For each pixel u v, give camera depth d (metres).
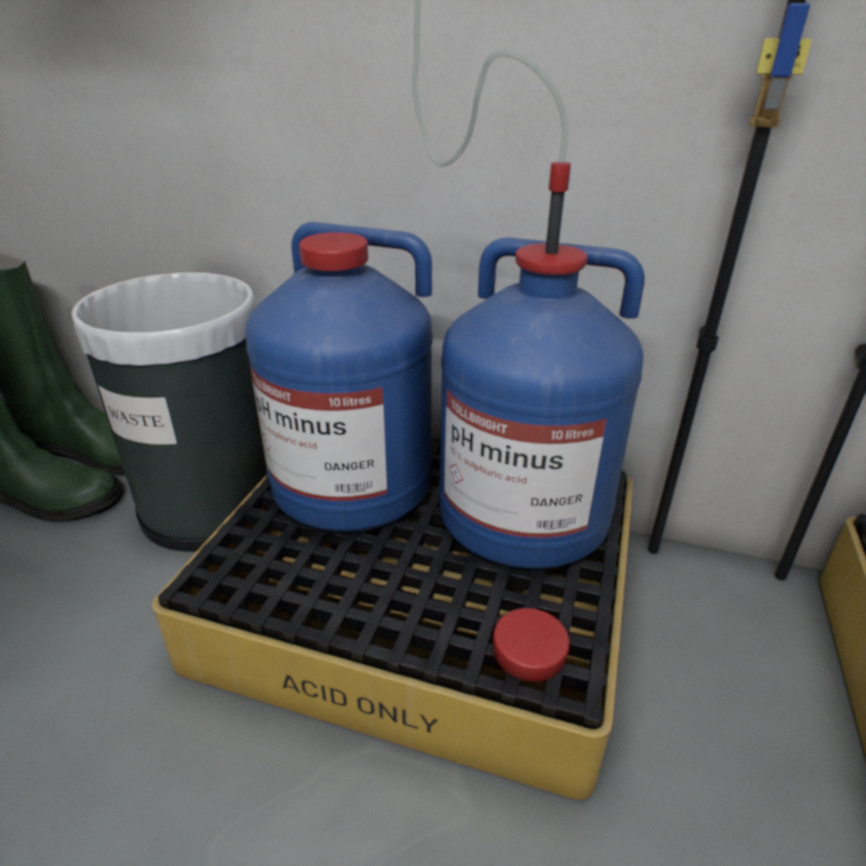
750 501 0.922
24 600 0.886
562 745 0.615
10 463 1.015
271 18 0.784
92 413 1.155
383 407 0.722
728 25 0.652
